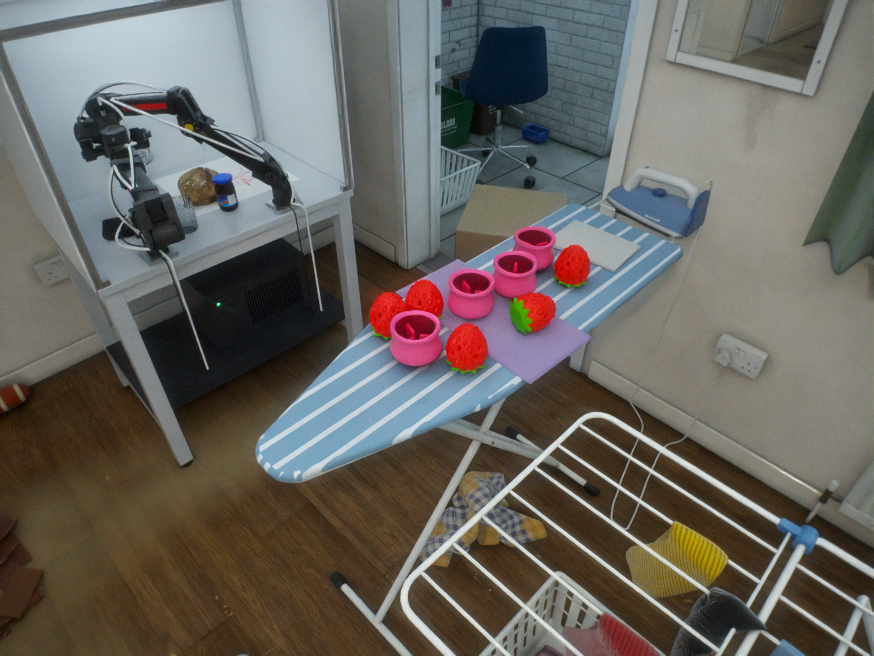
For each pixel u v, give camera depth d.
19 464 2.043
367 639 1.599
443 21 4.075
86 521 1.872
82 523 1.866
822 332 1.626
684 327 1.960
